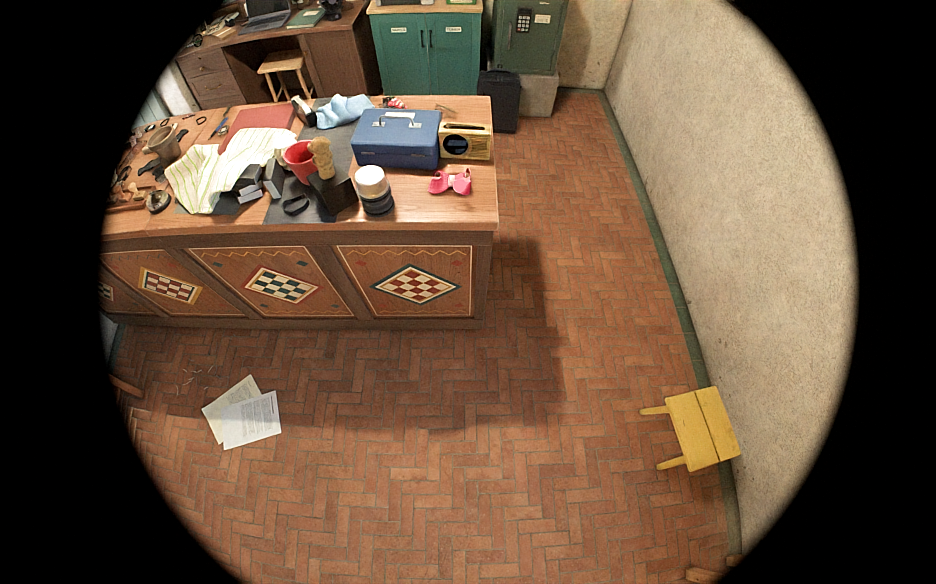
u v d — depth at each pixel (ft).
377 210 2.906
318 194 2.811
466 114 3.754
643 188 7.516
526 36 6.942
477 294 4.336
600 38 8.224
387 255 3.583
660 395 5.219
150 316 4.865
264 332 5.524
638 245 6.697
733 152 4.721
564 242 6.661
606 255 6.541
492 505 4.413
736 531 4.163
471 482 4.553
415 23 6.573
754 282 4.429
